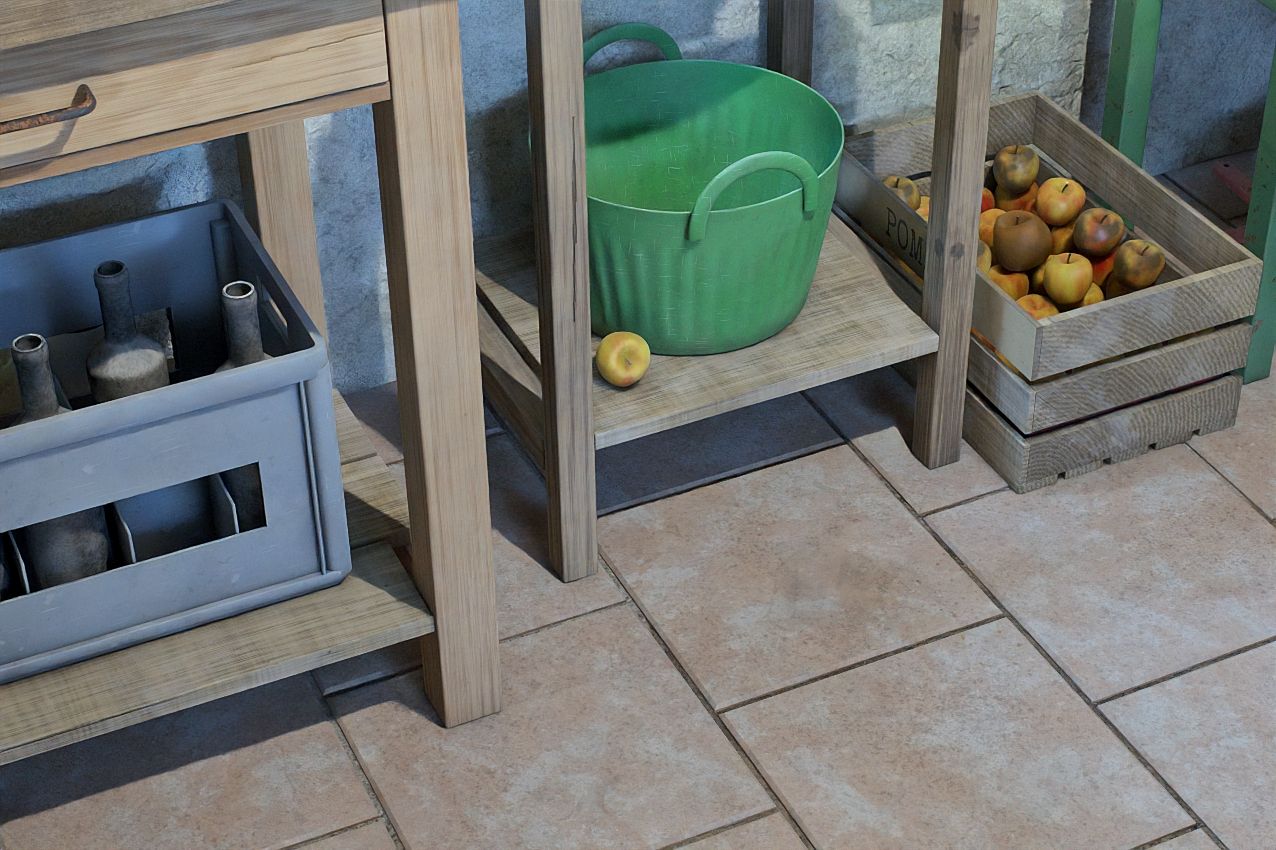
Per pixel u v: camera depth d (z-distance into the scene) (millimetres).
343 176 2526
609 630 2343
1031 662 2295
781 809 2146
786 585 2396
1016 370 2515
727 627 2344
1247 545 2439
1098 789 2152
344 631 2134
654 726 2229
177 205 2460
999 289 2443
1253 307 2514
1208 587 2384
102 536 2081
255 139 2343
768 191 2568
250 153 2351
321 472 2099
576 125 2099
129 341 2095
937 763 2182
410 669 2309
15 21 1613
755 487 2531
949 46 2265
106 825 2132
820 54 2718
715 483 2549
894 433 2609
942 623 2344
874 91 2784
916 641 2327
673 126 2574
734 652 2313
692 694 2264
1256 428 2607
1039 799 2142
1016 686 2267
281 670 2106
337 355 2648
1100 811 2129
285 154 2368
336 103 1811
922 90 2818
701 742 2210
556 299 2197
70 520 2041
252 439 2053
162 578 2092
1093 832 2107
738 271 2341
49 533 2045
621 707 2251
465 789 2164
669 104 2564
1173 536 2453
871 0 2711
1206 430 2593
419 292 1937
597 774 2177
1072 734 2211
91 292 2229
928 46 2786
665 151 2587
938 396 2492
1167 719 2226
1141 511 2488
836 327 2459
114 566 2124
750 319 2398
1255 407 2640
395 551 2308
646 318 2385
